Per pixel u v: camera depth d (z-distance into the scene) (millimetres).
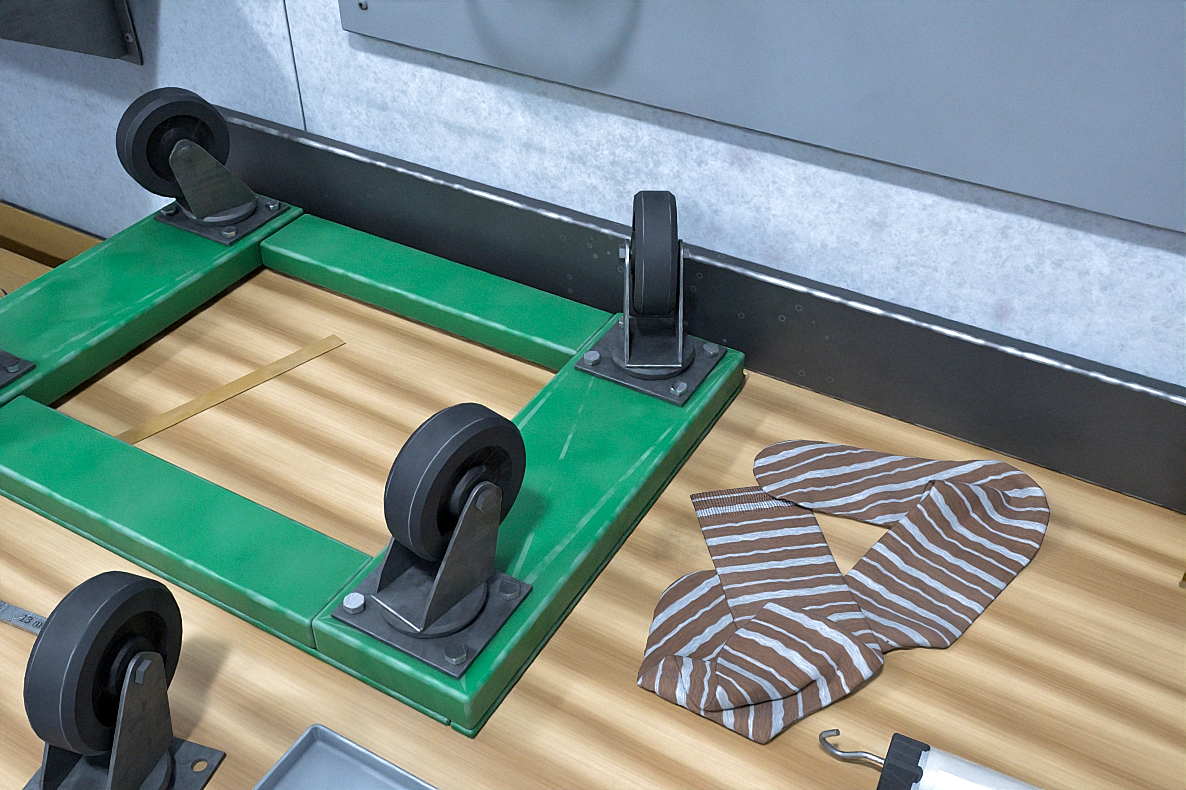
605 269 1029
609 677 750
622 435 880
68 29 1158
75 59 1289
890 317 905
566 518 809
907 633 762
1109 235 805
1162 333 825
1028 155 788
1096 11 718
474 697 693
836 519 866
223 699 736
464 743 711
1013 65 761
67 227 1434
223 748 708
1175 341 823
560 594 764
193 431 943
